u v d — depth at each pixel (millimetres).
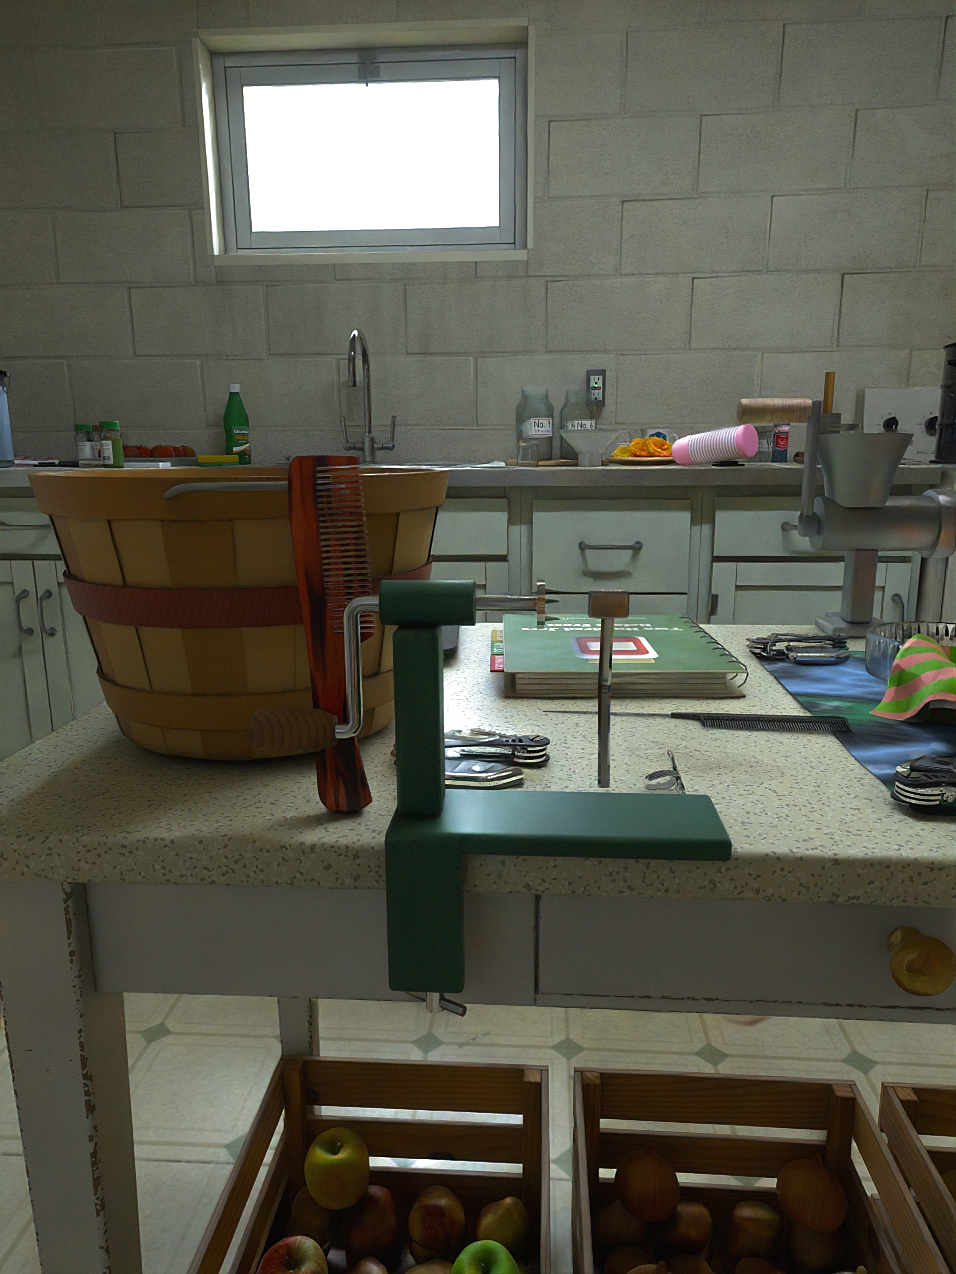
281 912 526
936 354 2443
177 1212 1120
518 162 2497
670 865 449
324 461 457
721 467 1942
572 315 2485
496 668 740
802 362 2470
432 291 2497
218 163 2549
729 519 1999
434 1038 1439
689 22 2313
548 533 2034
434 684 446
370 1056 1398
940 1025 1470
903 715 646
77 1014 532
